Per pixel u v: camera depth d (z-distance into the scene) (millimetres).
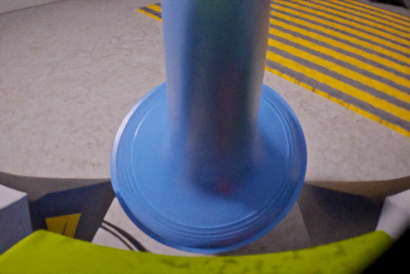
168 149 61
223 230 61
